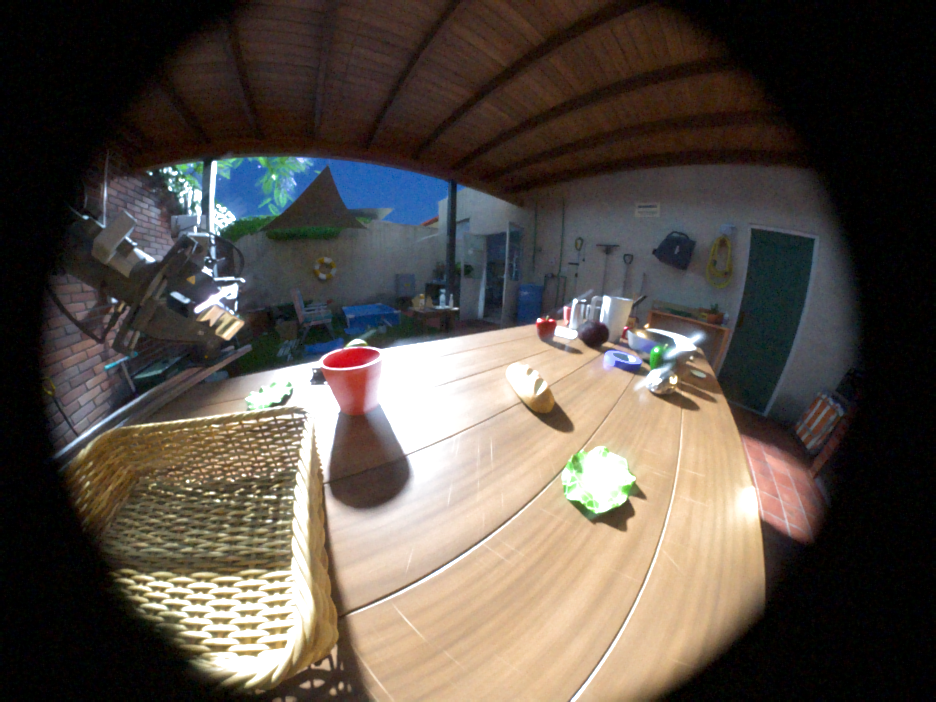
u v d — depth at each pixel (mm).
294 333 3086
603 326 682
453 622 80
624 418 304
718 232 1120
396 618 80
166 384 274
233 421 159
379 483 204
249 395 307
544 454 249
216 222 2140
